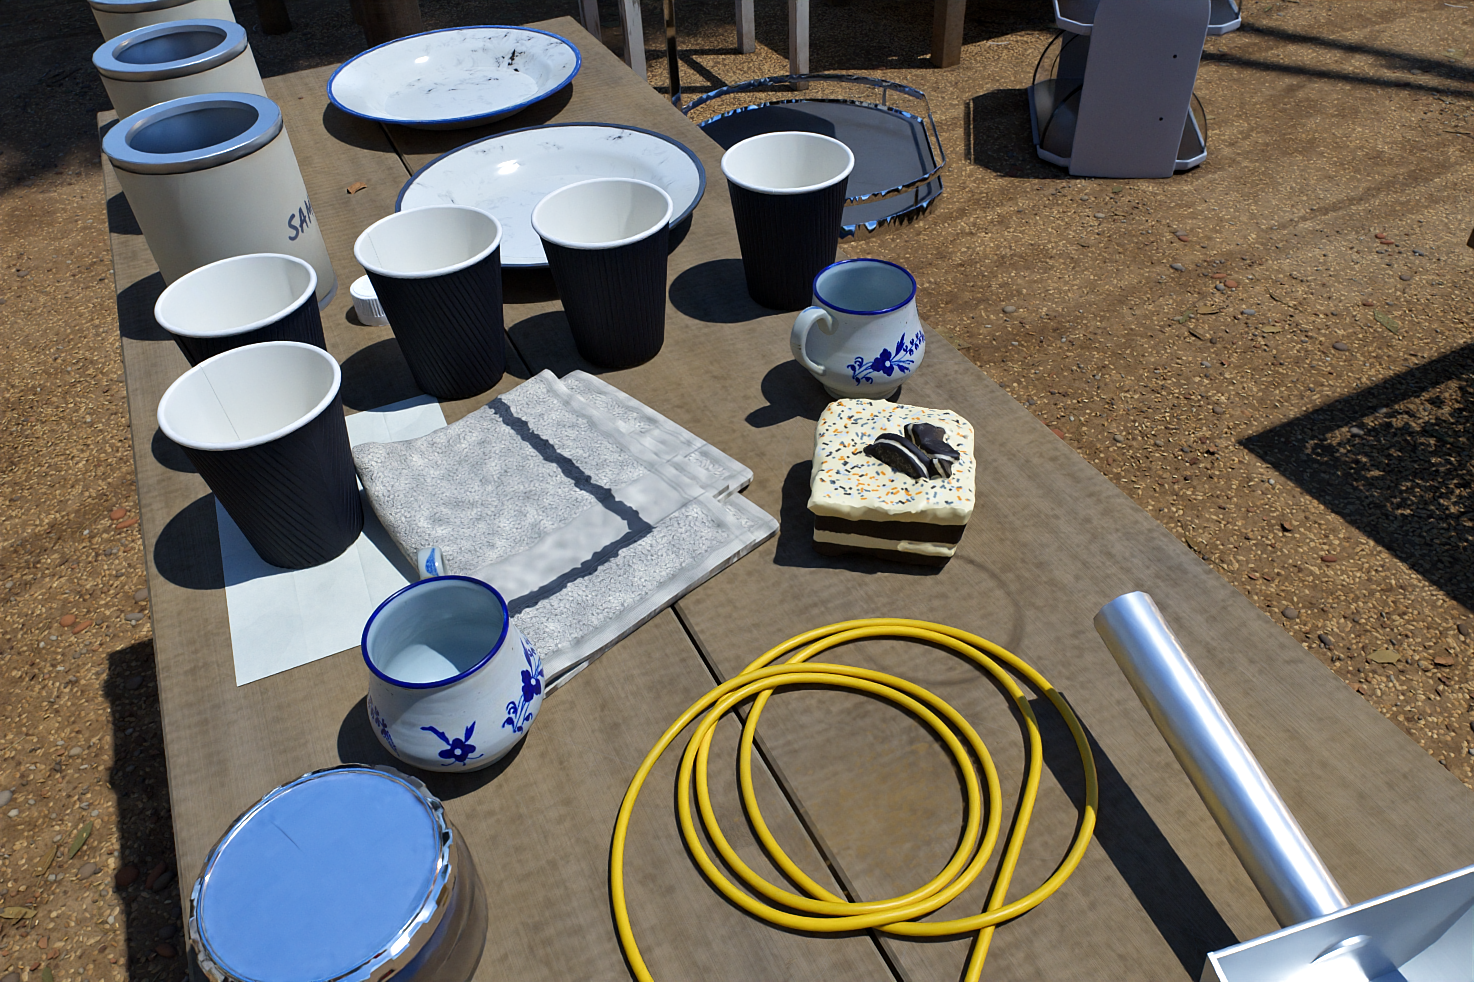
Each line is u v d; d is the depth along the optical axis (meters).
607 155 0.831
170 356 0.676
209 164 0.615
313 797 0.376
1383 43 2.977
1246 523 1.621
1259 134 2.593
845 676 0.462
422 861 0.356
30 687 1.488
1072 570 0.510
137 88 0.724
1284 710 0.447
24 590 1.628
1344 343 1.949
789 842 0.411
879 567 0.517
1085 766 0.425
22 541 1.710
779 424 0.602
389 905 0.345
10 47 3.442
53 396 2.001
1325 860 0.397
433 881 0.350
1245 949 0.305
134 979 1.177
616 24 3.353
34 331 2.172
